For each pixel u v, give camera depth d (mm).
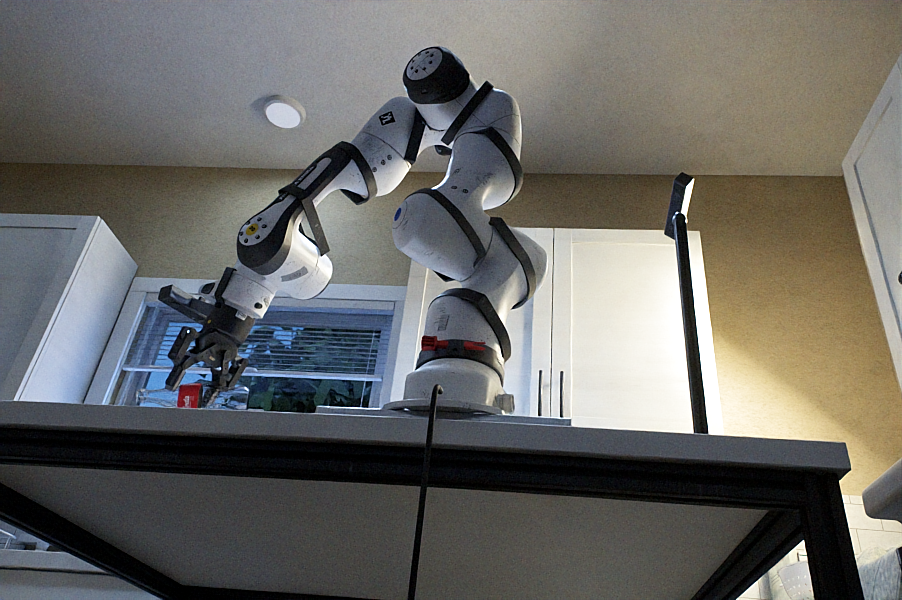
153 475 950
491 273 1054
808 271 2793
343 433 794
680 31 2528
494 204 1167
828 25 2464
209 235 3109
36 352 2454
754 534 900
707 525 918
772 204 2980
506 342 1002
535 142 3016
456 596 1427
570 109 2855
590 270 2478
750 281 2787
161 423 820
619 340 2322
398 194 3161
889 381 2528
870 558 1321
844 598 684
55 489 1041
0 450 829
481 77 2762
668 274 2446
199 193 3246
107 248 2824
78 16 2707
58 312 2558
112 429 822
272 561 1312
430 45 2663
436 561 1208
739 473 746
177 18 2671
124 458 811
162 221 3171
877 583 1205
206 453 814
